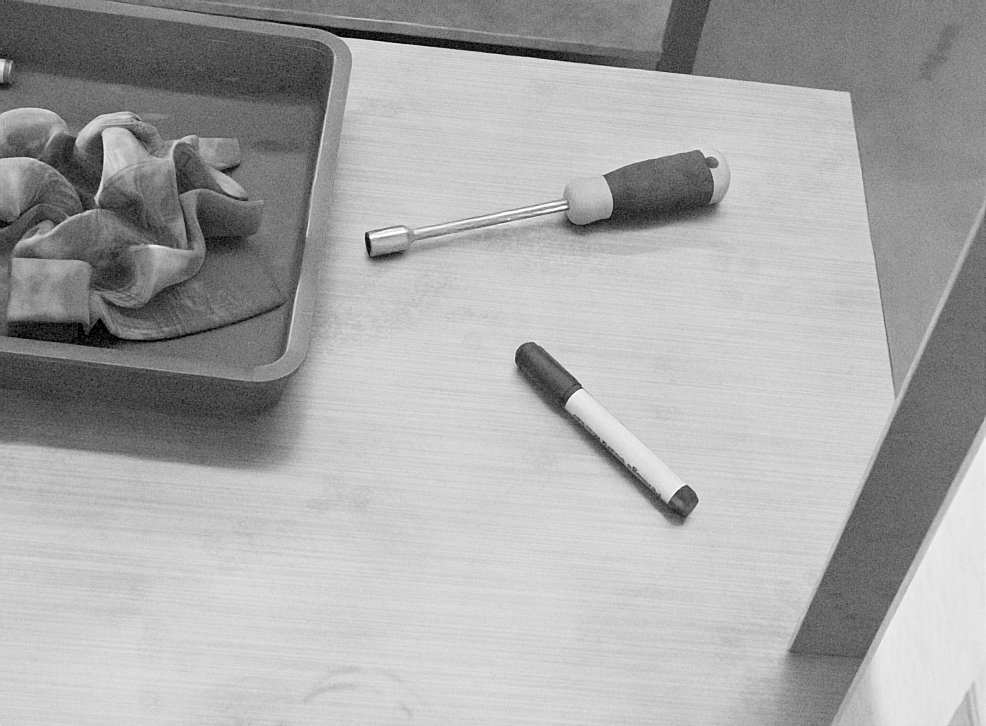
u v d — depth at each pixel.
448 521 1.003
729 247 1.158
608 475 1.035
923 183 2.670
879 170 2.677
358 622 0.956
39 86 1.170
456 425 1.044
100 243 1.048
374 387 1.055
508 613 0.970
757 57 2.802
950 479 0.864
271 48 1.164
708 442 1.058
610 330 1.103
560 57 2.749
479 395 1.060
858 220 1.187
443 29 2.424
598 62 2.752
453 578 0.980
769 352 1.107
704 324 1.115
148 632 0.938
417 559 0.985
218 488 0.998
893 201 2.639
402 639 0.953
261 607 0.955
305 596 0.962
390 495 1.009
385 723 0.922
